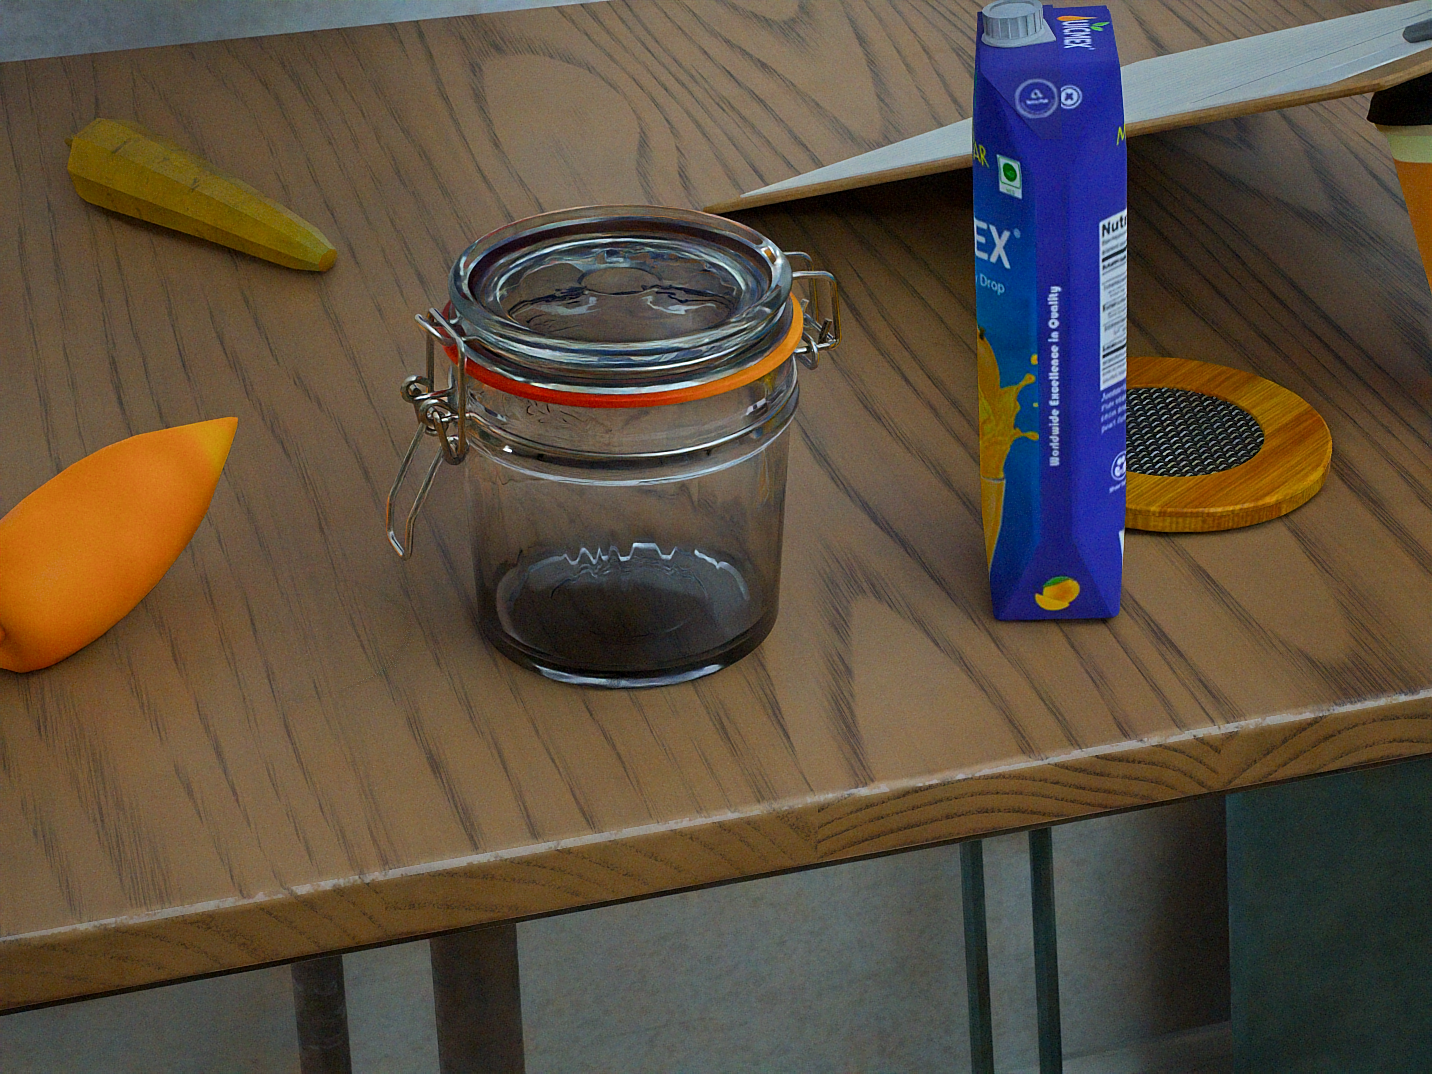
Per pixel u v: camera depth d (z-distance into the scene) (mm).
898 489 836
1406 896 1505
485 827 688
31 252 990
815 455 855
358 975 1459
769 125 1090
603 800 698
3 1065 1424
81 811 695
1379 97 835
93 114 1105
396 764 712
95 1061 1438
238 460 854
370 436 867
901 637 763
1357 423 870
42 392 895
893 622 770
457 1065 800
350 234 1002
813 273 741
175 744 721
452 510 826
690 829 692
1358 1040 1520
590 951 1494
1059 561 755
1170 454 835
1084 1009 1617
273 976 1444
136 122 1097
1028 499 747
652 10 1206
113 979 665
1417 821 1495
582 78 1136
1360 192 1028
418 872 676
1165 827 1567
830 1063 1582
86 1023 1425
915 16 1198
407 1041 1489
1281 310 942
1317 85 785
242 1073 1469
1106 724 726
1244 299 949
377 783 705
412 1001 1477
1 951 653
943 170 904
